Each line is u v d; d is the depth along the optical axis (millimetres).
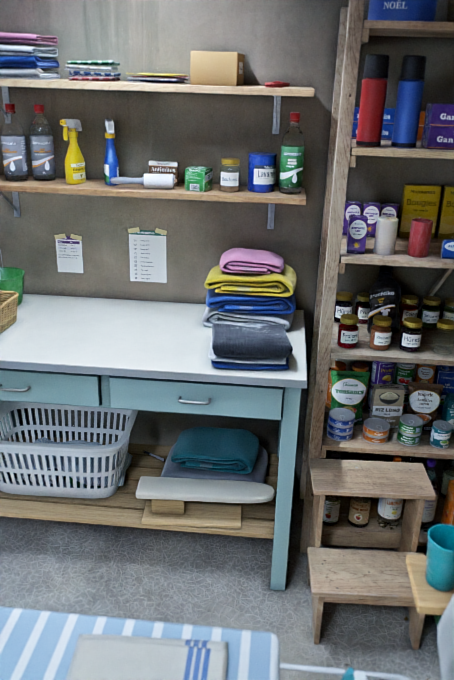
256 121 2335
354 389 2442
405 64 1925
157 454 2762
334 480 2164
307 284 2553
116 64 2170
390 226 2088
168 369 2041
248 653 1055
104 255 2583
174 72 2297
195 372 2027
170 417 2843
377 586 2064
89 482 2425
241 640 1079
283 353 2015
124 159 2430
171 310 2539
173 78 2244
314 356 2617
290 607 2299
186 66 2286
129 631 1089
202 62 2051
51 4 2248
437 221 2368
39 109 2301
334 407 2480
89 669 1011
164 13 2227
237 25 2221
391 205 2314
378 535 2360
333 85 2266
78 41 2286
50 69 2331
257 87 2050
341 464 2254
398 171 2357
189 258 2556
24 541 2577
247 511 2423
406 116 1965
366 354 2221
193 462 2490
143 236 2537
